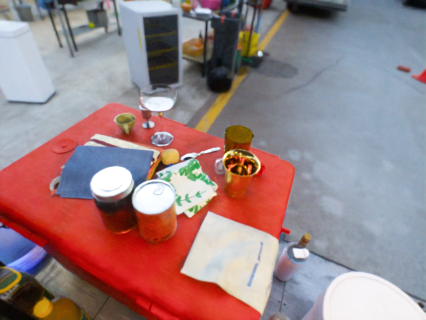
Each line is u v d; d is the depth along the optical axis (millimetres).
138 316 858
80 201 555
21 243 1252
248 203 590
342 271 1041
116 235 501
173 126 802
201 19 2746
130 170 588
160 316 445
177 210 549
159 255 477
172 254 481
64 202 549
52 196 558
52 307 616
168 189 470
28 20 4276
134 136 746
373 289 677
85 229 505
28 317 656
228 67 2990
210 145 744
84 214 531
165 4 2473
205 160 692
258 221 554
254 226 544
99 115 813
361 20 6864
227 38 2768
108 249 477
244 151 584
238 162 599
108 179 445
